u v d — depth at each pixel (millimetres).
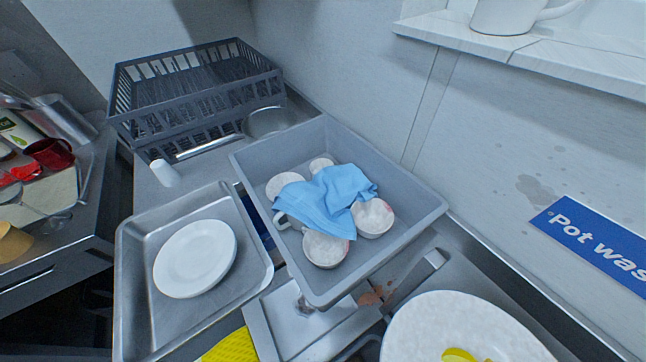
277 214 440
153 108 563
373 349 696
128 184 1155
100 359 936
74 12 708
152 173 672
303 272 437
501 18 266
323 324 954
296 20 656
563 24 289
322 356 881
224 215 547
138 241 492
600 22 263
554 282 331
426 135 421
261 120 733
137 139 591
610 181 234
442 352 329
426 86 376
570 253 296
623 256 248
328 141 647
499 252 378
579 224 271
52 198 621
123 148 965
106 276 1002
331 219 454
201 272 431
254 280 435
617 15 251
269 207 553
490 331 336
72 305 995
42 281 539
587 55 224
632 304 262
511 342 324
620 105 207
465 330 345
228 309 346
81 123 779
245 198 1162
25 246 508
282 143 564
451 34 296
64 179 673
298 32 676
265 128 761
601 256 266
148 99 789
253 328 961
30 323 815
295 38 709
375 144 579
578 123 236
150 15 804
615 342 287
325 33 559
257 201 398
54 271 539
